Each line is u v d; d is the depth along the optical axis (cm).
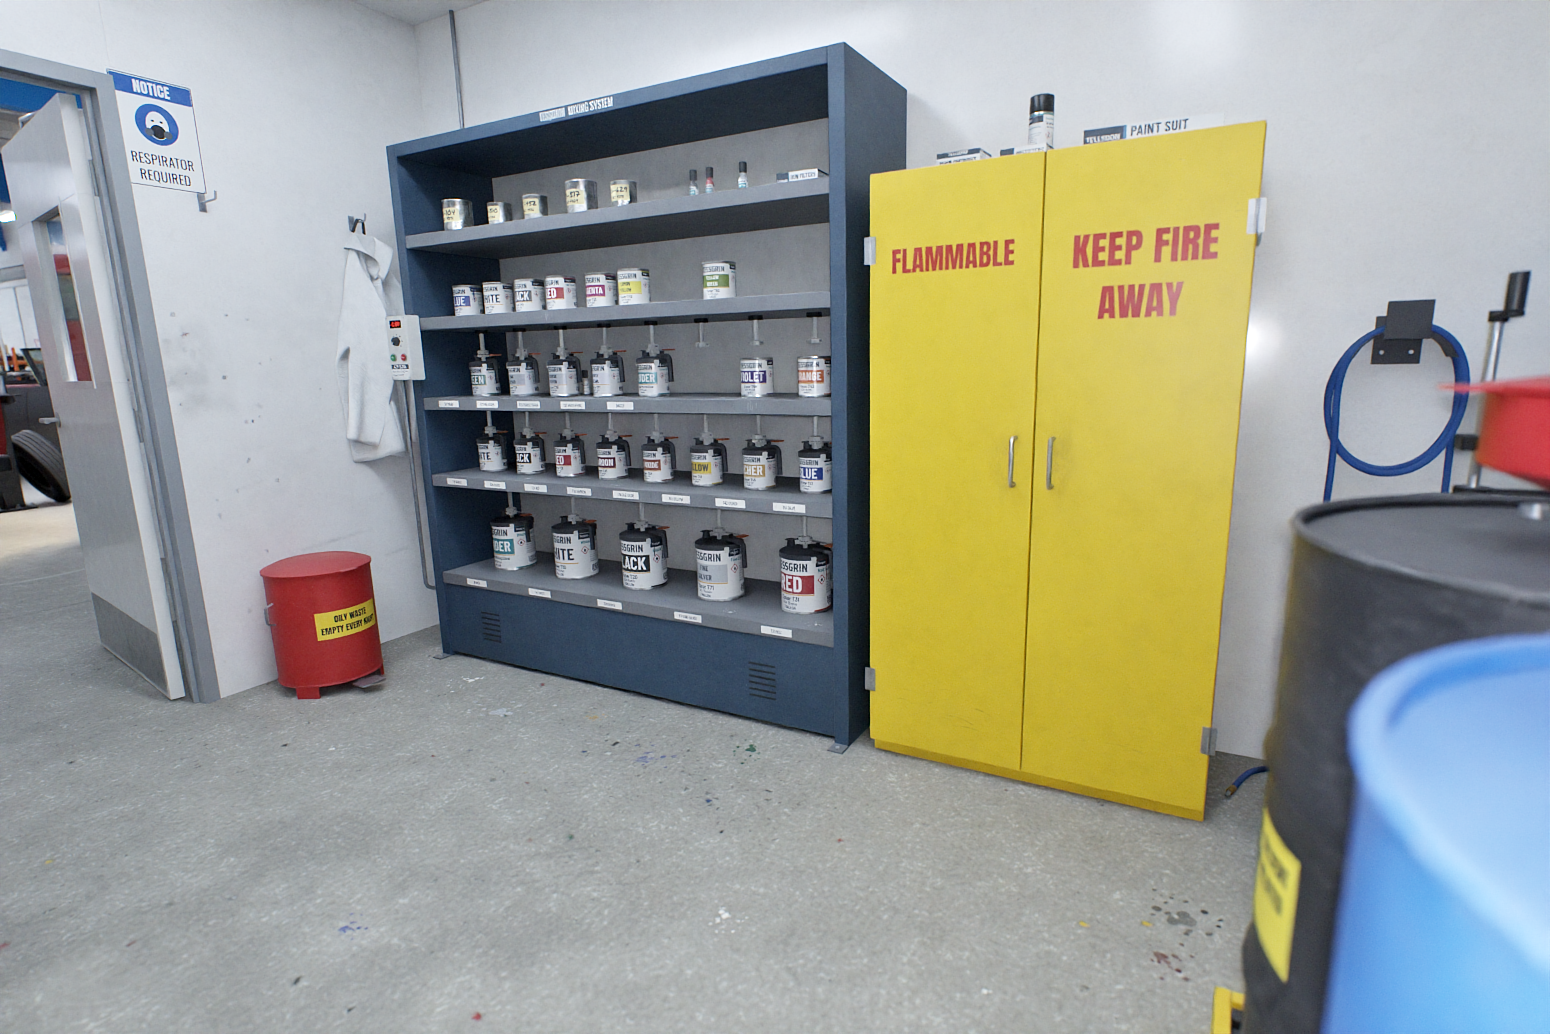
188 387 280.7
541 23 311.6
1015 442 206.9
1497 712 47.6
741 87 229.9
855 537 241.1
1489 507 107.1
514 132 269.3
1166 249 182.5
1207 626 193.0
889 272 214.5
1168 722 201.5
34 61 238.5
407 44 341.9
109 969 163.7
